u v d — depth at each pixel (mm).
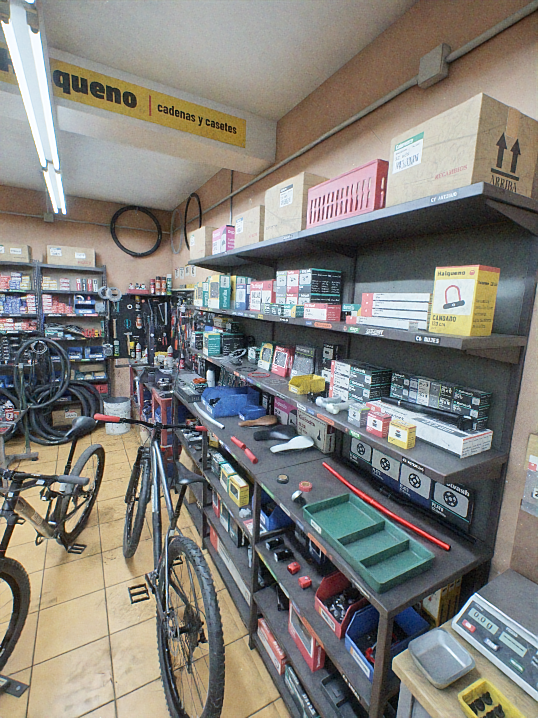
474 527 1258
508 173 946
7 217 4059
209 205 3547
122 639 1821
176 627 1496
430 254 1362
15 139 2761
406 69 1422
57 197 3210
